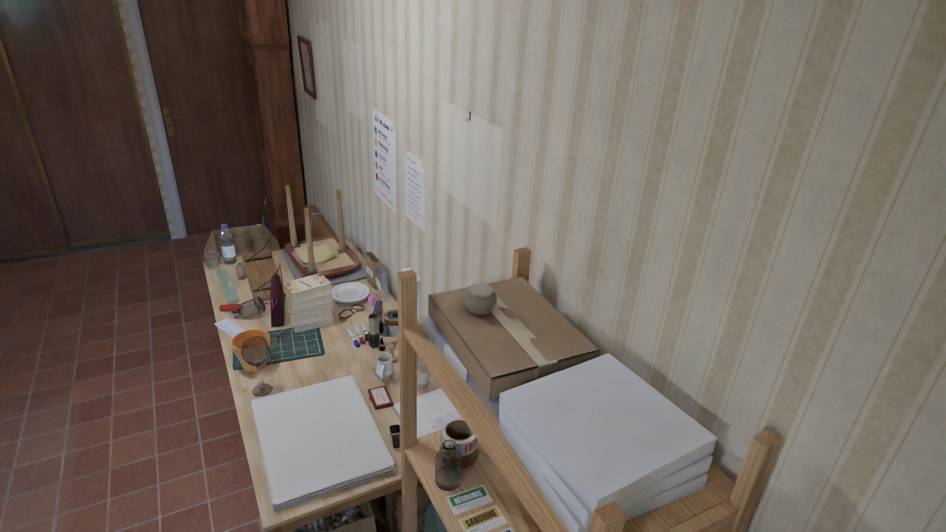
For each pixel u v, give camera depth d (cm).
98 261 456.3
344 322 258.7
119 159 457.2
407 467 169.9
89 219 466.1
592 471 92.9
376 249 298.7
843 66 79.5
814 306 89.8
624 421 103.6
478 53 167.6
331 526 242.5
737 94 94.8
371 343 241.1
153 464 279.4
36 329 372.6
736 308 102.9
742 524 103.8
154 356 353.2
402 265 265.8
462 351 126.7
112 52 424.8
